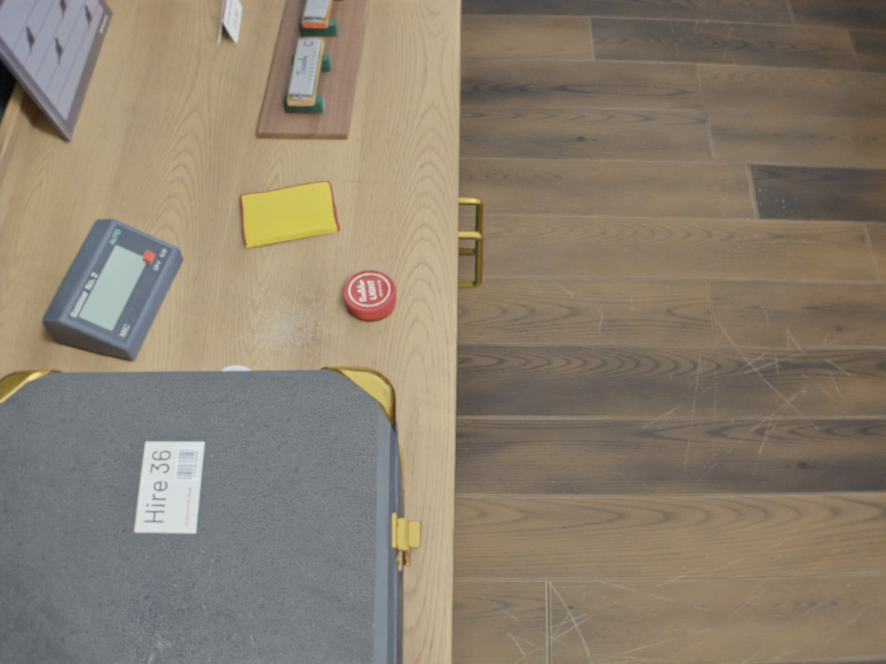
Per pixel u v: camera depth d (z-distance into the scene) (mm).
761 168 2188
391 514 749
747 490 1812
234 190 1094
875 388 1909
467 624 1704
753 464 1838
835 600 1701
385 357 986
